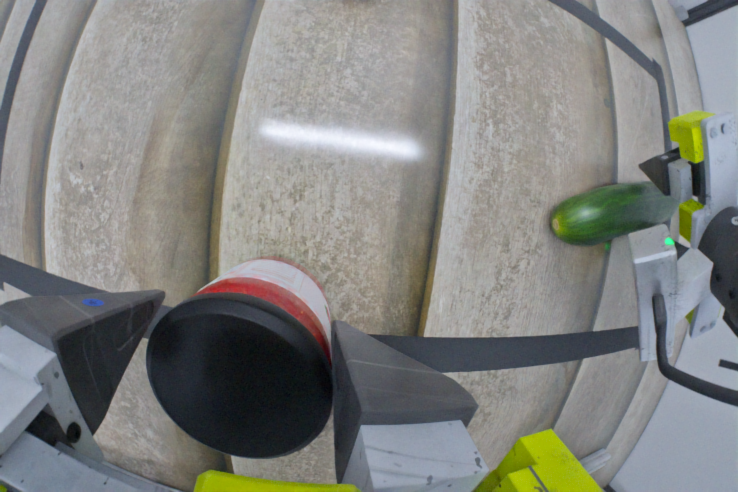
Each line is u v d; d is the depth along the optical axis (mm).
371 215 154
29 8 84
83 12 103
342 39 140
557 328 183
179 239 141
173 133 133
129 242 136
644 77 176
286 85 140
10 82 94
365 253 156
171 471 155
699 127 72
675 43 185
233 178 142
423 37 146
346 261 155
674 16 183
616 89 170
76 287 131
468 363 174
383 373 63
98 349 50
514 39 153
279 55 137
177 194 138
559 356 187
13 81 95
